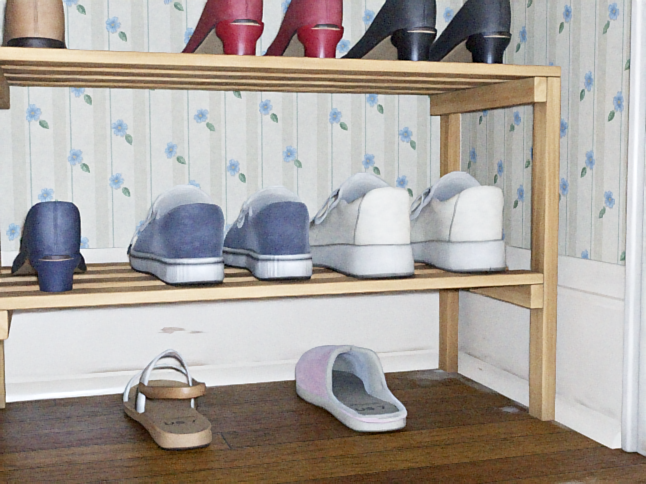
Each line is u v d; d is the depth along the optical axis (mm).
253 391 1154
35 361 1127
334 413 1027
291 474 844
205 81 1029
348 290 931
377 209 946
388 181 1273
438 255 1035
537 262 1013
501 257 997
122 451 913
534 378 1026
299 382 1120
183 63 862
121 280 949
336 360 1195
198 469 858
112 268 1090
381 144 1266
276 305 1217
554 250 1001
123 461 882
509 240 1175
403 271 948
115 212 1162
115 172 1158
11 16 840
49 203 851
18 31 835
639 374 895
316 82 1068
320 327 1238
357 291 934
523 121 1133
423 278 957
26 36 834
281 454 902
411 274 963
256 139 1211
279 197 1008
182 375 1178
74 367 1142
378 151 1265
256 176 1215
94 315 1145
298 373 1121
